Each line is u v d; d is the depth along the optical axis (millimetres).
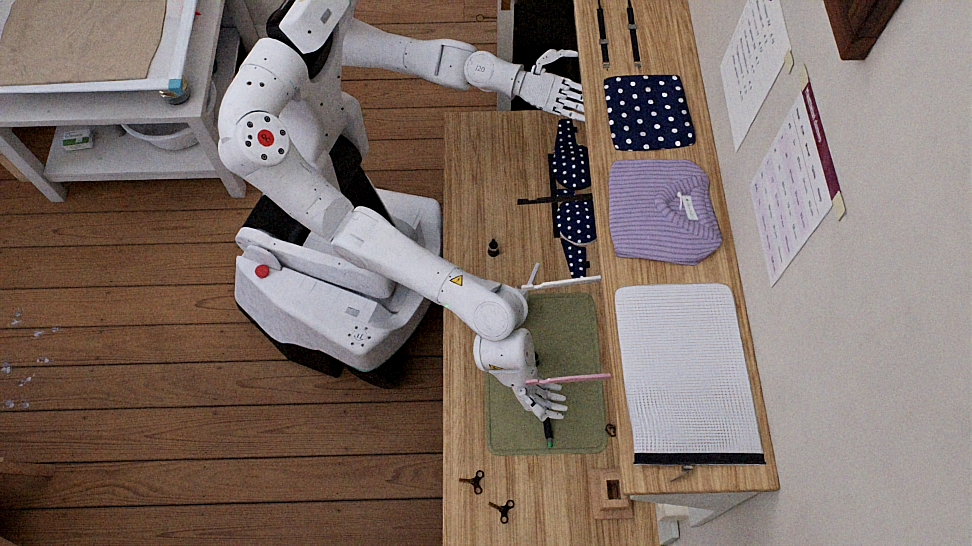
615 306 1017
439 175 2800
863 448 708
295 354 2375
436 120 2912
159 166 2637
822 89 774
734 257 1049
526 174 1896
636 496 955
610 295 1025
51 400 2431
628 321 1006
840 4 683
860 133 699
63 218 2730
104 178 2658
